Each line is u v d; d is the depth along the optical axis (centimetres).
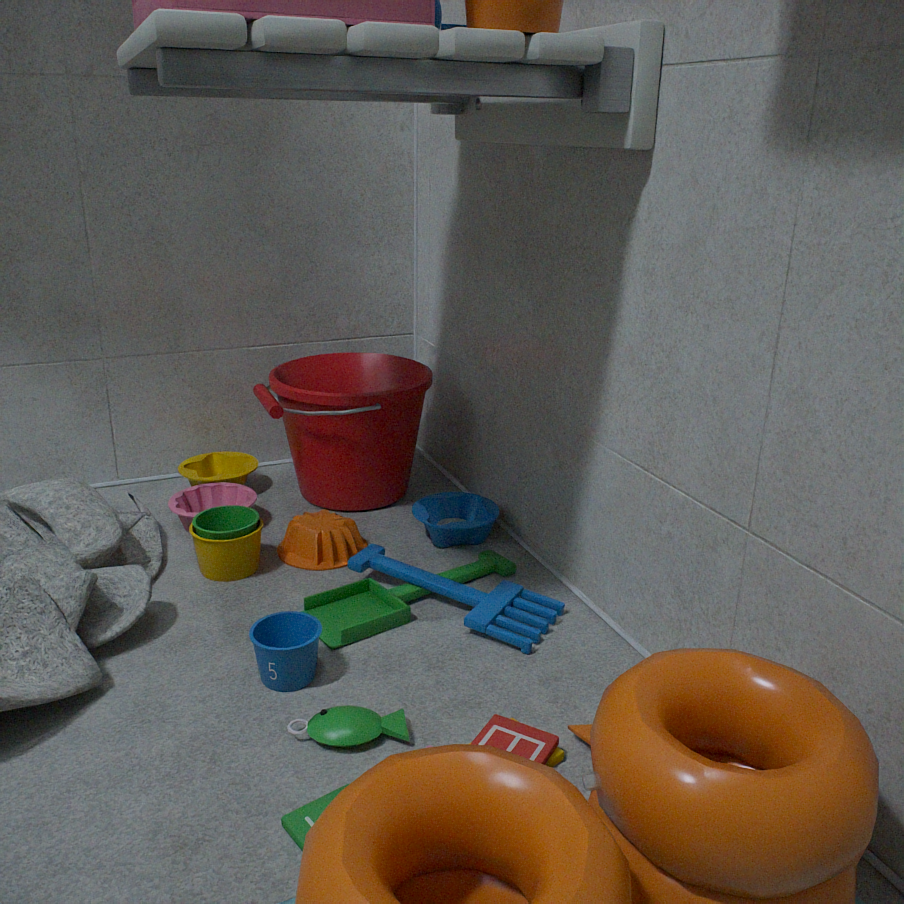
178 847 53.8
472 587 84.5
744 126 56.1
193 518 85.4
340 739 61.6
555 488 85.7
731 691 49.8
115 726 64.4
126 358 102.6
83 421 103.1
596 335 75.4
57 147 92.7
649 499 71.1
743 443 59.9
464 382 103.2
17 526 84.9
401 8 57.3
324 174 104.5
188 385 106.5
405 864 40.3
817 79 50.4
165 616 78.7
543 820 39.4
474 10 59.9
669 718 48.2
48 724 64.5
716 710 50.0
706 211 60.4
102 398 103.1
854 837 41.4
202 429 109.0
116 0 90.4
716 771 41.6
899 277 46.9
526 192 83.6
